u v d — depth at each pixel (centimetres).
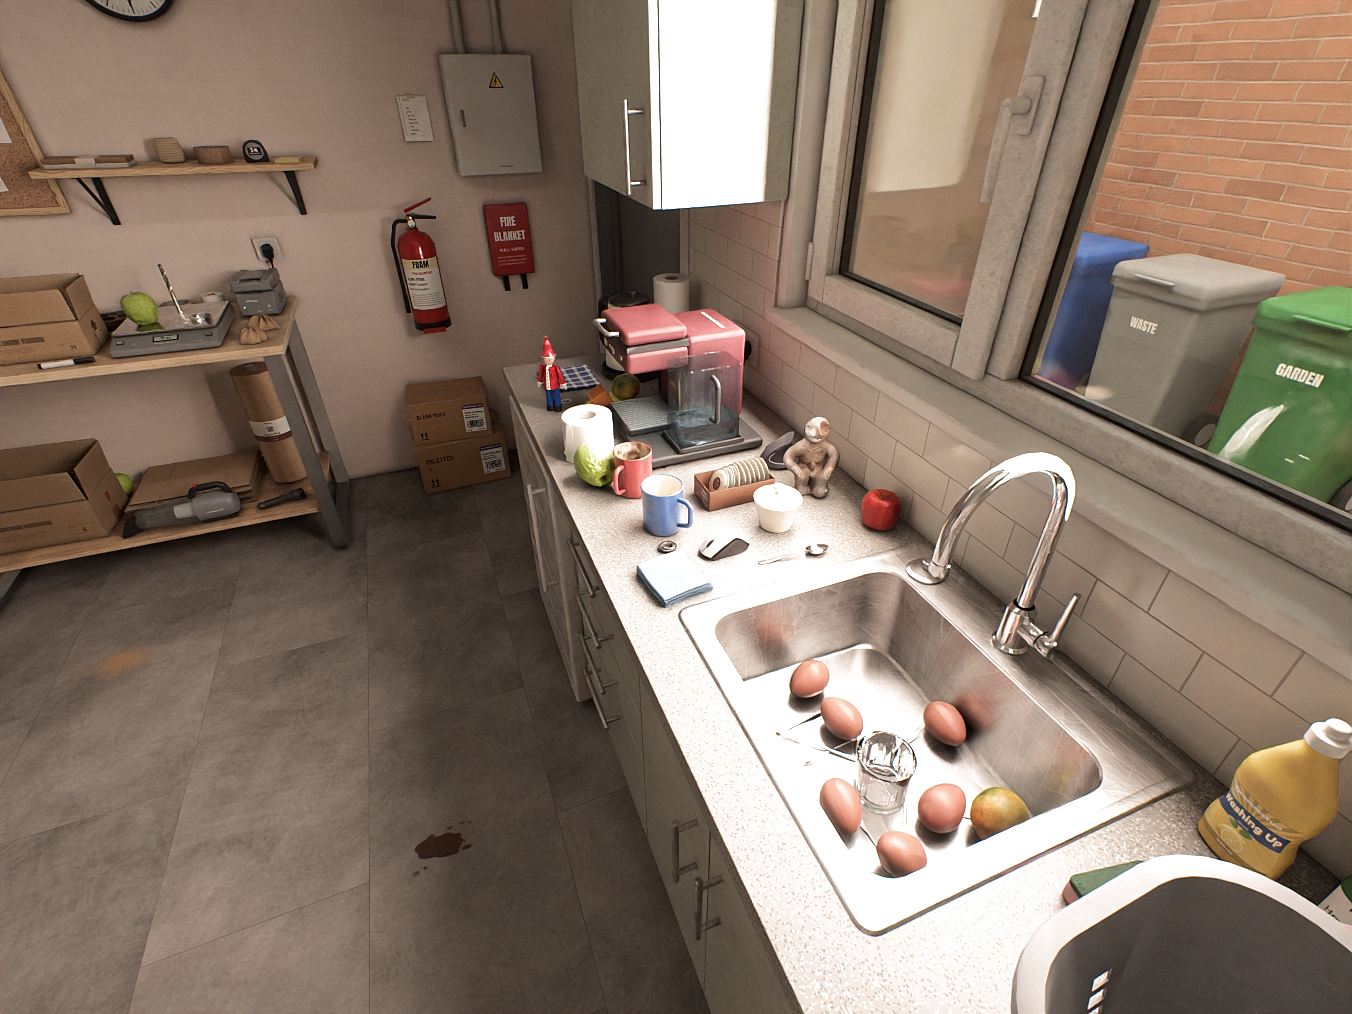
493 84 253.0
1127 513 86.4
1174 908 56.2
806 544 125.8
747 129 136.9
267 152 246.2
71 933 154.6
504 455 315.0
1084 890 70.3
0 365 208.7
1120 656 93.4
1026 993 48.2
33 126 221.3
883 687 118.4
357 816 176.9
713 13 123.9
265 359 228.1
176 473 273.7
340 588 253.8
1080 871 75.0
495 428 313.0
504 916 156.0
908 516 130.5
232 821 176.2
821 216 143.5
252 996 143.6
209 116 235.4
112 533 250.4
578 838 171.4
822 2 127.7
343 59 240.8
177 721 203.1
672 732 90.7
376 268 278.6
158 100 228.7
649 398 170.1
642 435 156.8
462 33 246.3
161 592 252.5
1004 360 108.9
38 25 210.7
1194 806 81.6
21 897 161.4
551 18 257.4
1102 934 53.2
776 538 127.4
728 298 184.6
